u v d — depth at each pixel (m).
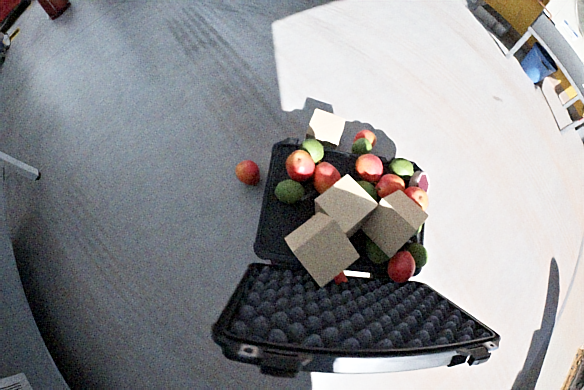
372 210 0.481
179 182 0.737
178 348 0.597
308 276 0.502
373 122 0.803
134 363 0.569
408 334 0.287
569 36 0.455
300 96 0.826
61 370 0.513
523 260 0.662
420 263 0.504
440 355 0.218
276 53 0.886
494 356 0.558
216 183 0.737
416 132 0.798
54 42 1.049
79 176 0.741
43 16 1.310
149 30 0.962
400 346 0.261
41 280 0.618
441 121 0.818
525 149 0.808
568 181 0.773
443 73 0.897
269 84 0.839
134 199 0.720
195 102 0.819
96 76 0.884
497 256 0.673
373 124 0.801
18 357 0.319
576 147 0.859
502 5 0.992
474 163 0.773
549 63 0.737
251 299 0.357
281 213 0.593
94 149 0.771
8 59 1.132
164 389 0.550
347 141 0.780
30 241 0.658
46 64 0.971
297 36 0.920
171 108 0.813
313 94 0.829
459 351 0.213
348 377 0.580
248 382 0.575
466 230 0.702
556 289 0.607
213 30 0.936
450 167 0.764
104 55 0.928
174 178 0.740
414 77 0.875
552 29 0.522
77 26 1.072
